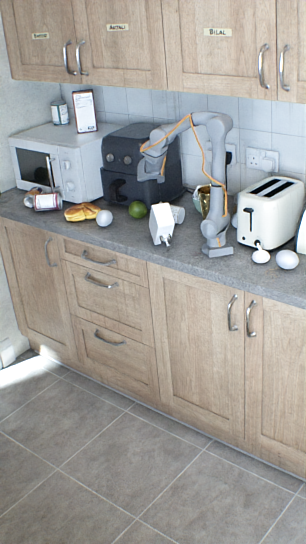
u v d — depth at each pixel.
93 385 2.929
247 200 2.024
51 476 2.421
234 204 2.463
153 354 2.445
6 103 2.730
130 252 2.200
